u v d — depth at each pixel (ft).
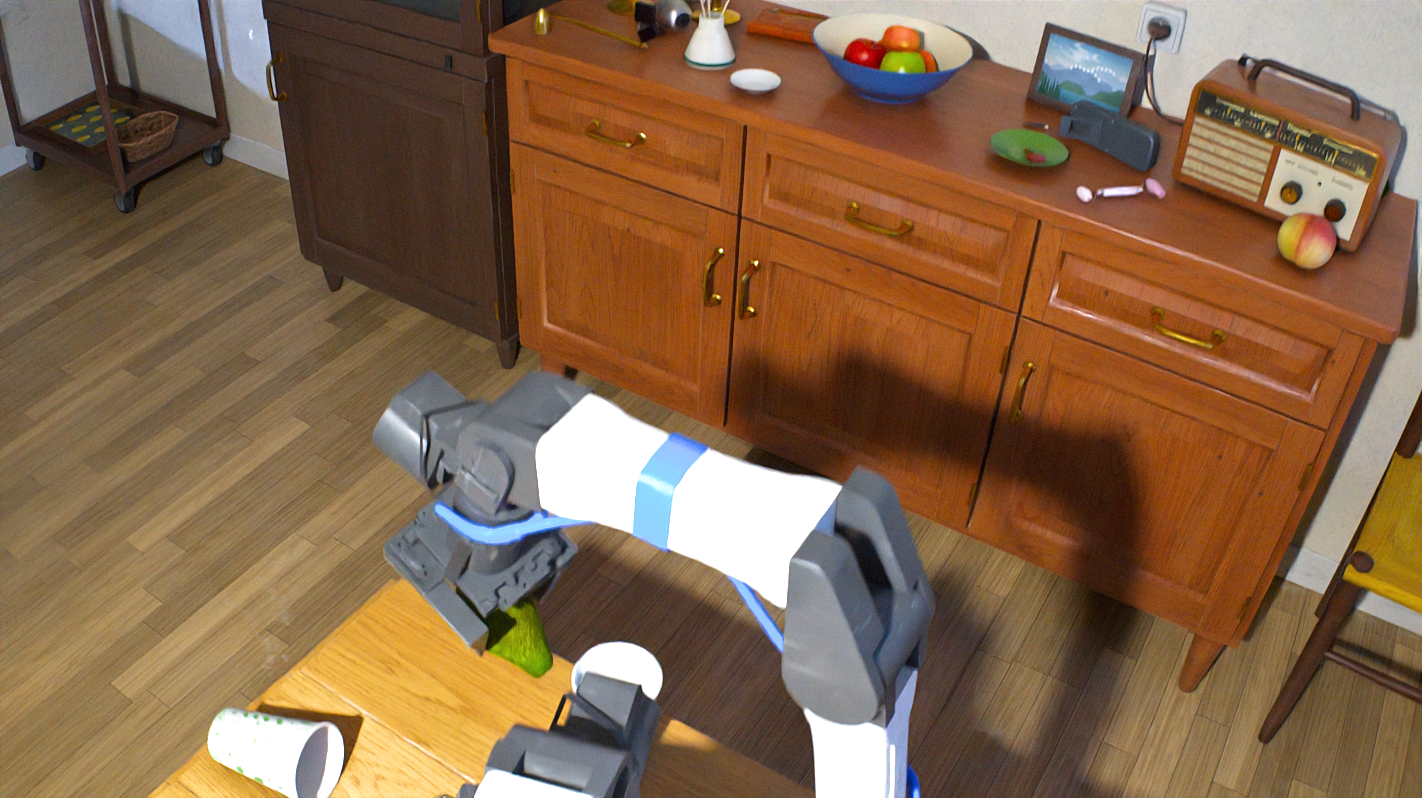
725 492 2.303
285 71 8.582
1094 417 6.131
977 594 7.556
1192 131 5.640
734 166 6.561
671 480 2.328
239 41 10.845
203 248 10.443
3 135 11.385
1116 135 5.992
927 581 2.400
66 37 11.628
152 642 6.920
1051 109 6.492
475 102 7.693
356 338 9.446
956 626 7.340
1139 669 7.086
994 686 6.973
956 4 7.000
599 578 7.554
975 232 5.977
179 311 9.660
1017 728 6.731
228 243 10.519
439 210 8.438
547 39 6.954
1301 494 5.736
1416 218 6.081
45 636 6.876
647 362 7.775
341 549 7.638
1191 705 6.864
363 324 9.599
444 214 8.431
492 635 3.141
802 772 6.468
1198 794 6.357
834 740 2.457
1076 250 5.700
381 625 4.000
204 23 10.670
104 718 6.443
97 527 7.651
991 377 6.357
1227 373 5.572
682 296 7.282
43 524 7.634
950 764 6.529
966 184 5.797
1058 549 6.700
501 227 8.292
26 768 6.106
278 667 6.850
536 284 7.926
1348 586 5.786
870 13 6.746
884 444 7.015
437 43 7.603
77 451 8.236
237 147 11.652
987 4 6.893
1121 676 7.042
